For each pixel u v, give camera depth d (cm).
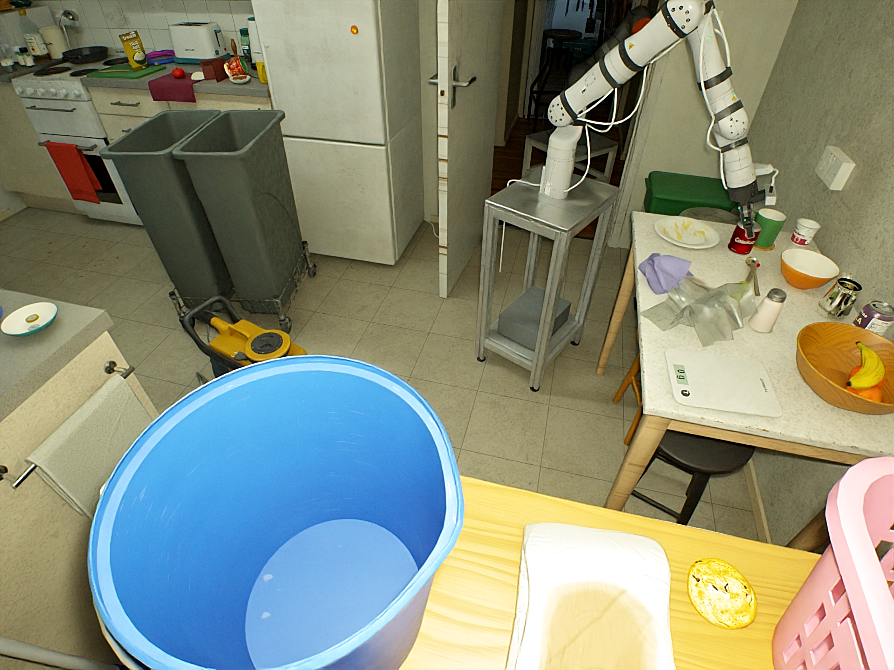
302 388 46.8
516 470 171.0
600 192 167.5
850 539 34.9
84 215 312.1
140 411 98.1
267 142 187.6
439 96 180.9
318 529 59.5
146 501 38.0
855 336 103.2
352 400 47.4
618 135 434.6
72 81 237.3
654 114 234.5
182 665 27.2
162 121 199.8
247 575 52.9
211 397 42.8
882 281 116.7
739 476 169.3
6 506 80.2
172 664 27.2
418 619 42.3
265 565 56.0
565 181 159.0
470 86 202.6
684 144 239.9
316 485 55.8
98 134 253.7
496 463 173.1
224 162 168.3
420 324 230.8
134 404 96.4
